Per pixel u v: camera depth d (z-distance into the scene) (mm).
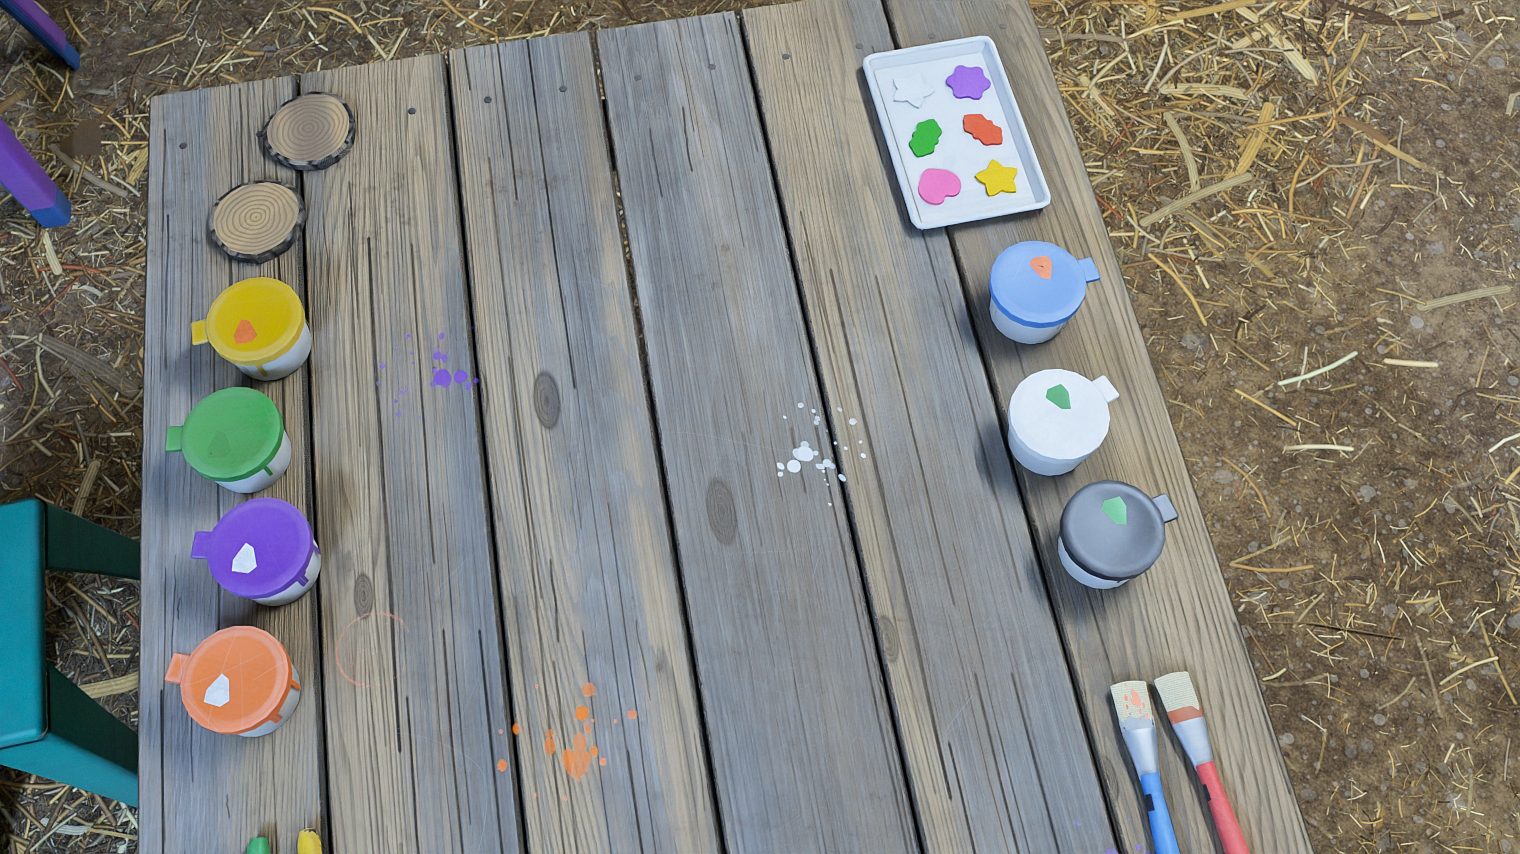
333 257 1164
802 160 1204
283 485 1074
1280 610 1814
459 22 2246
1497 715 1752
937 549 1050
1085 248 1165
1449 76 2195
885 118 1207
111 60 2218
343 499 1069
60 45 2156
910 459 1082
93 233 2074
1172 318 2004
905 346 1125
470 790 974
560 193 1191
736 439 1090
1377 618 1808
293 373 1116
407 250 1167
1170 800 969
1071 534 998
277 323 1077
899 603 1032
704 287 1149
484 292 1149
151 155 1210
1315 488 1888
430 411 1102
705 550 1050
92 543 1507
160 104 1234
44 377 1969
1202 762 969
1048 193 1170
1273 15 2249
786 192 1190
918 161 1199
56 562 1421
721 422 1096
